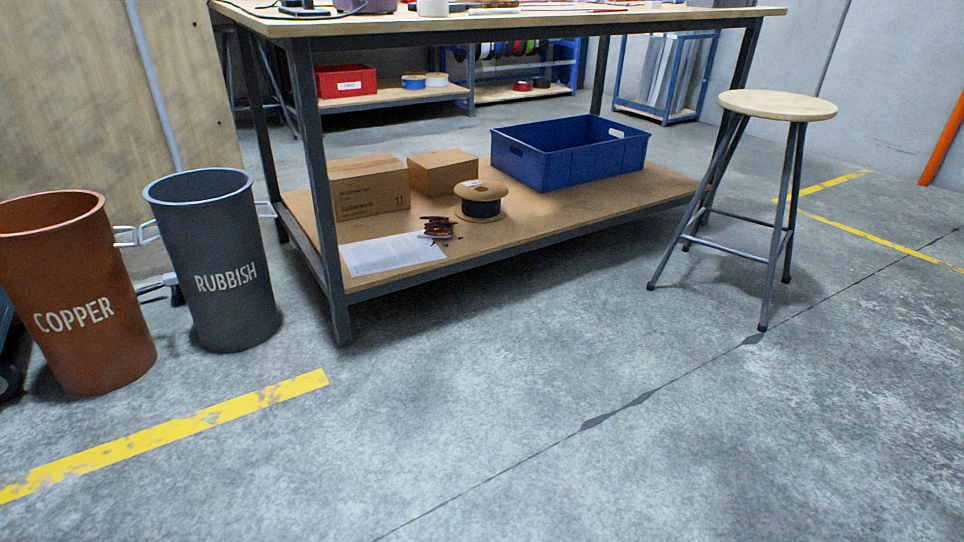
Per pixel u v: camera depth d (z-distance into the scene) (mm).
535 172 2033
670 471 1144
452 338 1540
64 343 1216
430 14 1180
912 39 2669
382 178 1775
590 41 4597
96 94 1477
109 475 1109
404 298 1721
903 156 2831
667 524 1034
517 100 4351
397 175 1798
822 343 1553
